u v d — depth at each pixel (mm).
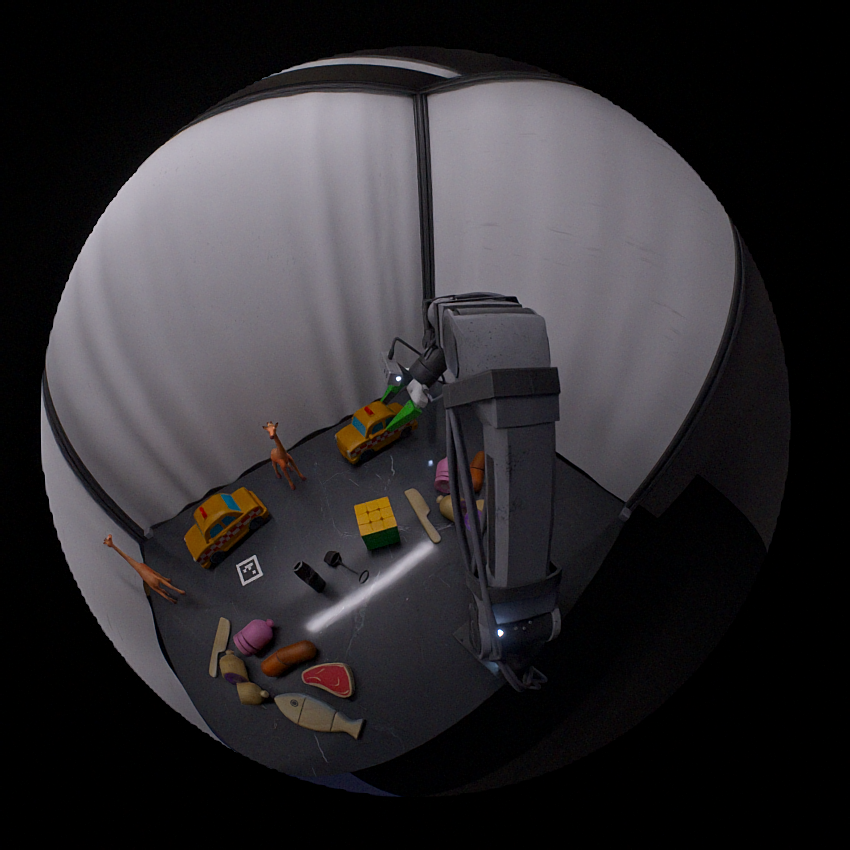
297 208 363
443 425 640
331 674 262
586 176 244
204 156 197
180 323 336
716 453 1176
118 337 264
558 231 332
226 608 333
